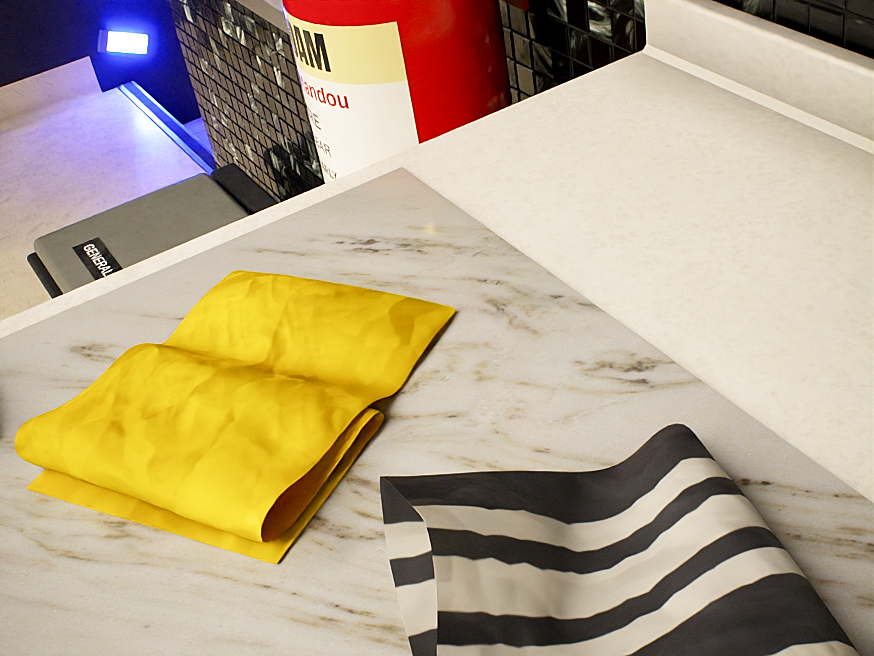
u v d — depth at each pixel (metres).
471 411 0.491
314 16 0.777
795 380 0.478
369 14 0.760
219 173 1.656
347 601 0.420
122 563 0.452
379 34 0.767
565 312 0.535
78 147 2.808
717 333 0.509
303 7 0.780
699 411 0.470
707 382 0.485
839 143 0.617
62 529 0.472
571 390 0.492
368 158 0.826
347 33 0.771
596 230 0.587
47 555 0.461
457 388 0.504
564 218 0.600
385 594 0.420
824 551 0.406
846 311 0.508
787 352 0.492
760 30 0.646
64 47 2.946
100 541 0.463
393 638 0.404
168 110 3.158
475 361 0.517
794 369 0.483
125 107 2.950
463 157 0.666
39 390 0.549
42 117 2.976
